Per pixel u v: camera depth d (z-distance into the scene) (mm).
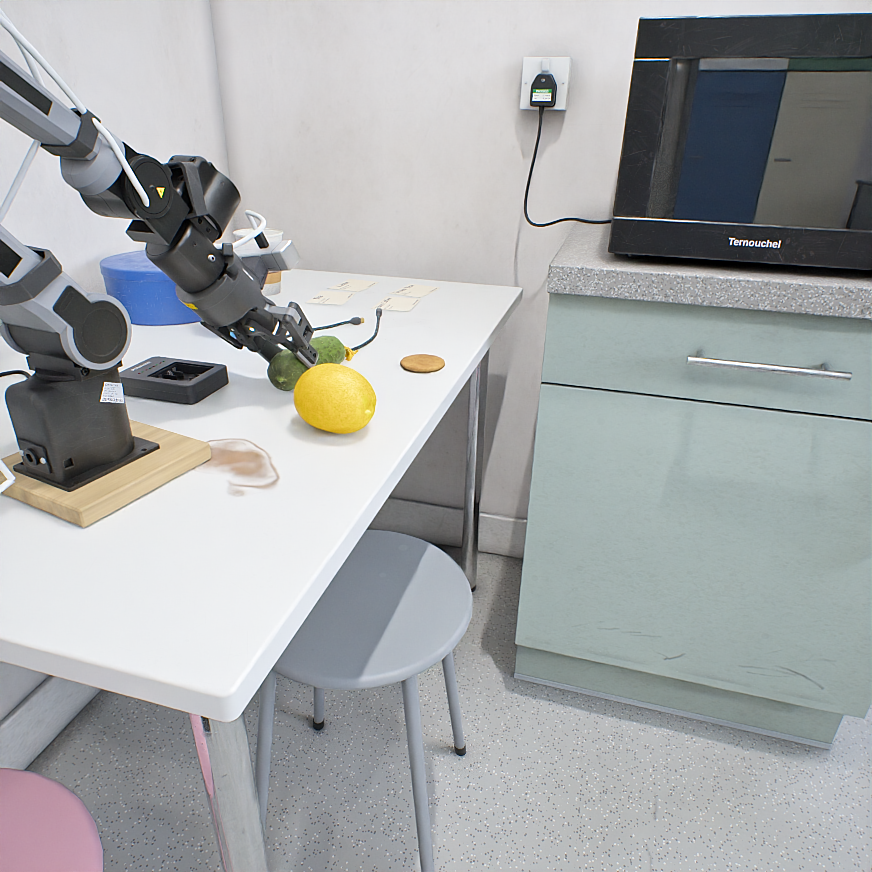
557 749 1197
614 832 1059
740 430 936
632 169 835
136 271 989
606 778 1146
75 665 403
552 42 1212
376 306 1162
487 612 1529
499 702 1292
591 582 1119
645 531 1049
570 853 1027
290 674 759
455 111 1309
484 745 1202
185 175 597
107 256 1177
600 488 1038
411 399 778
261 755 888
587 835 1053
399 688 1319
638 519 1043
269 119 1418
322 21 1305
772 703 1202
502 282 1431
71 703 1223
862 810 1101
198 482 592
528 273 1407
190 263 625
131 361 880
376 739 1209
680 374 926
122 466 577
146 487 567
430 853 898
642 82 791
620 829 1063
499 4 1210
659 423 965
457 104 1302
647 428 973
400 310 1138
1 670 1079
